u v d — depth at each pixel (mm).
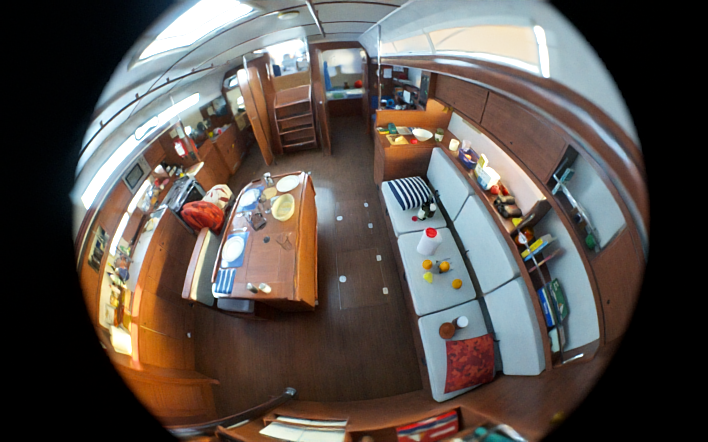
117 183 535
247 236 1125
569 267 509
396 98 2803
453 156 1340
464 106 1149
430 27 501
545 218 752
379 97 1554
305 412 676
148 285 716
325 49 2027
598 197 311
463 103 1146
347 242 1920
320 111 2850
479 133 1322
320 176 2657
